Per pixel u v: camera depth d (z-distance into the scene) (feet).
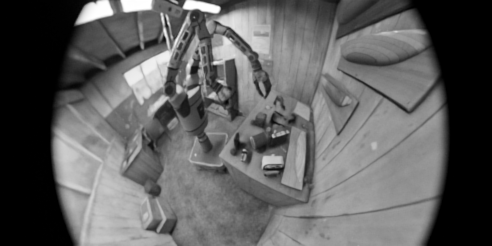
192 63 1.900
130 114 2.349
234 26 2.786
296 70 3.192
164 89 1.209
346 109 0.846
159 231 1.321
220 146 4.444
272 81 4.271
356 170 0.466
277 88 4.384
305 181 1.542
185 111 2.095
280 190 1.574
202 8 1.332
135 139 2.474
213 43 3.903
